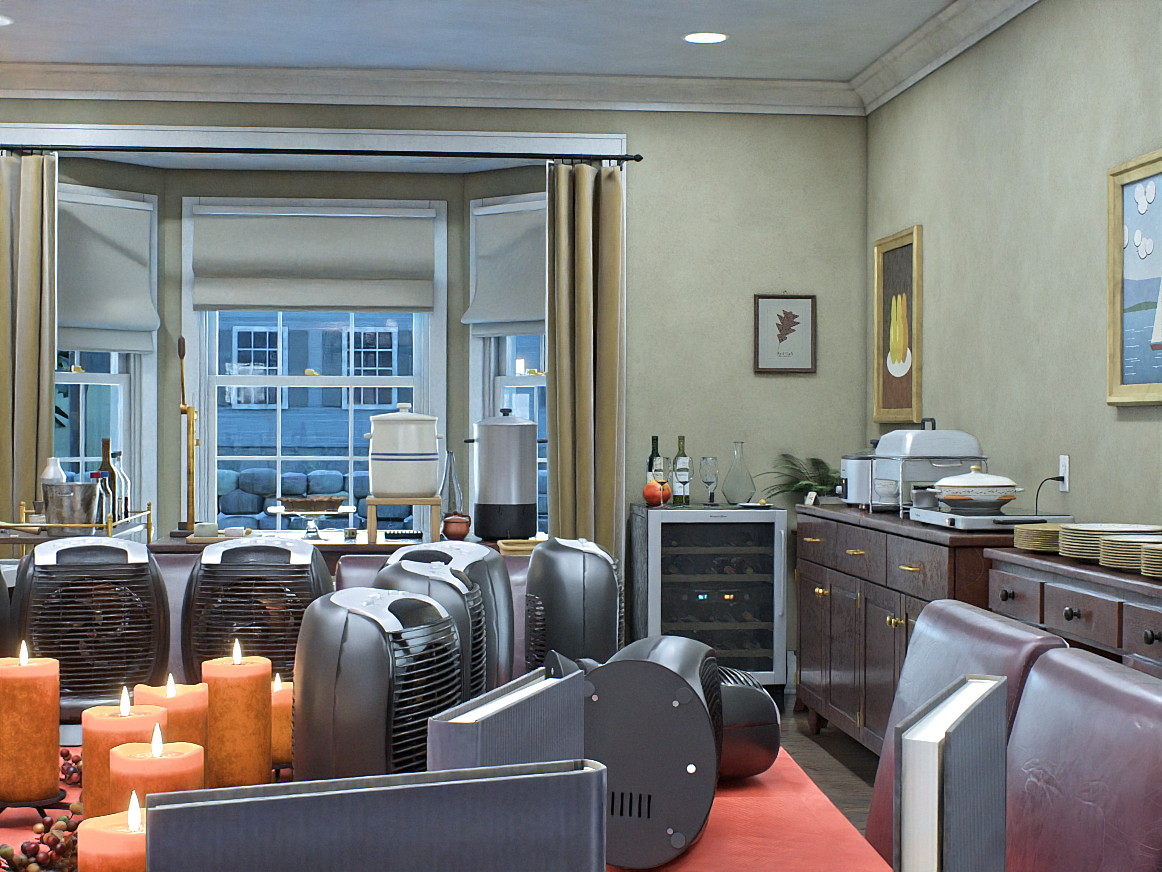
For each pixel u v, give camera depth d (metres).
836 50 7.035
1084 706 1.538
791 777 2.176
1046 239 5.593
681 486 7.514
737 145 7.718
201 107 7.476
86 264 7.668
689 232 7.699
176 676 2.815
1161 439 4.736
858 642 5.843
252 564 2.402
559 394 7.319
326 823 0.749
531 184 7.925
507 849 0.783
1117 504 5.029
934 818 0.912
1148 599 3.768
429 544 2.406
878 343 7.507
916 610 5.182
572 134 7.620
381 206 8.135
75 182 7.670
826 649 6.286
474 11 6.392
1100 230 5.156
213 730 1.889
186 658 2.408
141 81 7.407
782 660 7.125
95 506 5.629
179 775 1.397
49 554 2.393
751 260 7.729
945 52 6.597
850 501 6.482
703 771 1.663
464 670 1.788
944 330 6.655
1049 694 1.634
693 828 1.664
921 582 5.133
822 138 7.758
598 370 7.377
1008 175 5.948
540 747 1.040
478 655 2.052
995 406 6.077
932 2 6.221
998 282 6.048
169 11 6.395
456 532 5.957
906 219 7.163
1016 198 5.870
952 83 6.559
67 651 2.376
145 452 7.955
